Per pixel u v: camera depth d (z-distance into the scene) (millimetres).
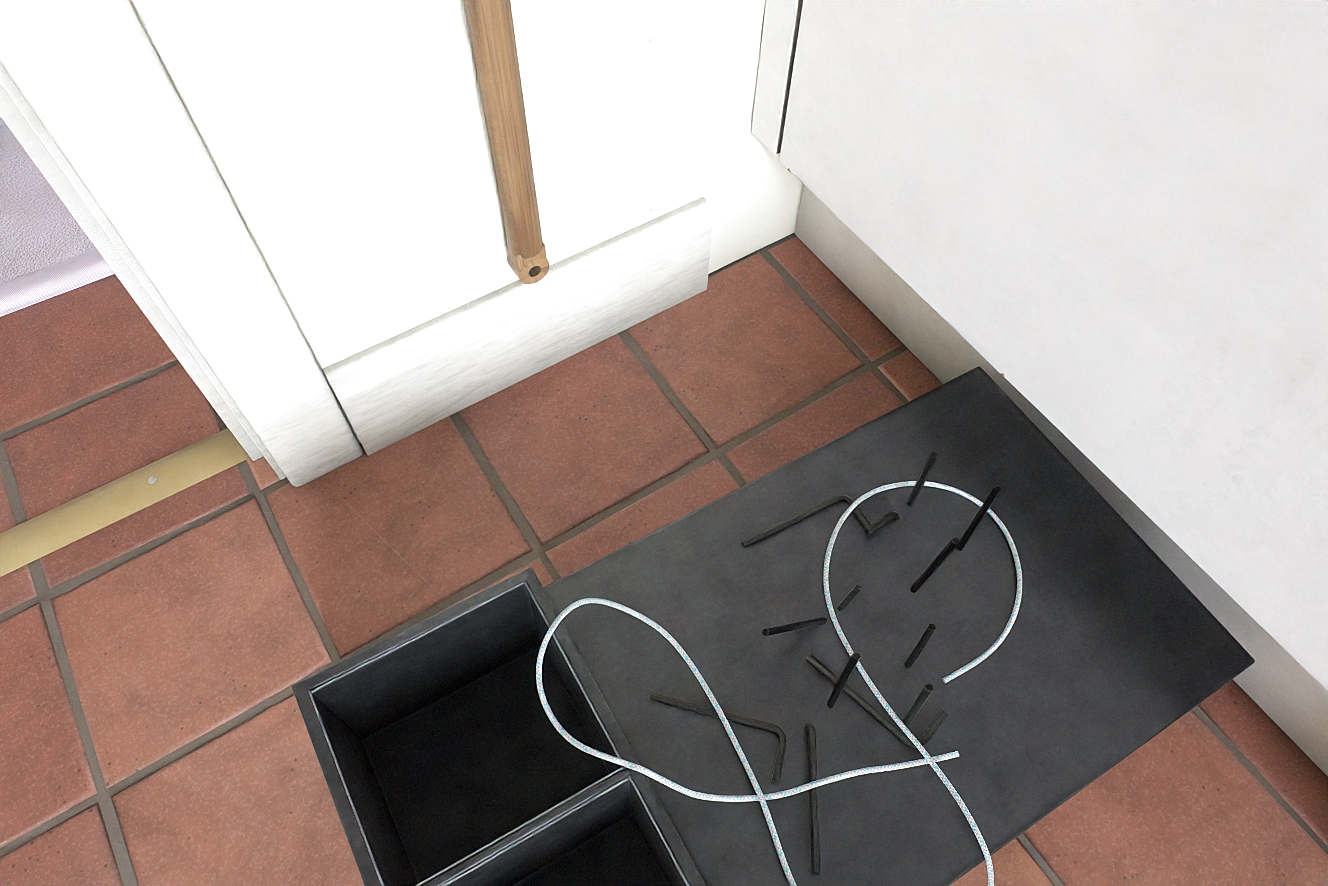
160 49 403
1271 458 420
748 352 742
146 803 548
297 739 570
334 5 432
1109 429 502
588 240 665
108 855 532
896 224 579
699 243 722
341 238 537
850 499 573
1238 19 341
